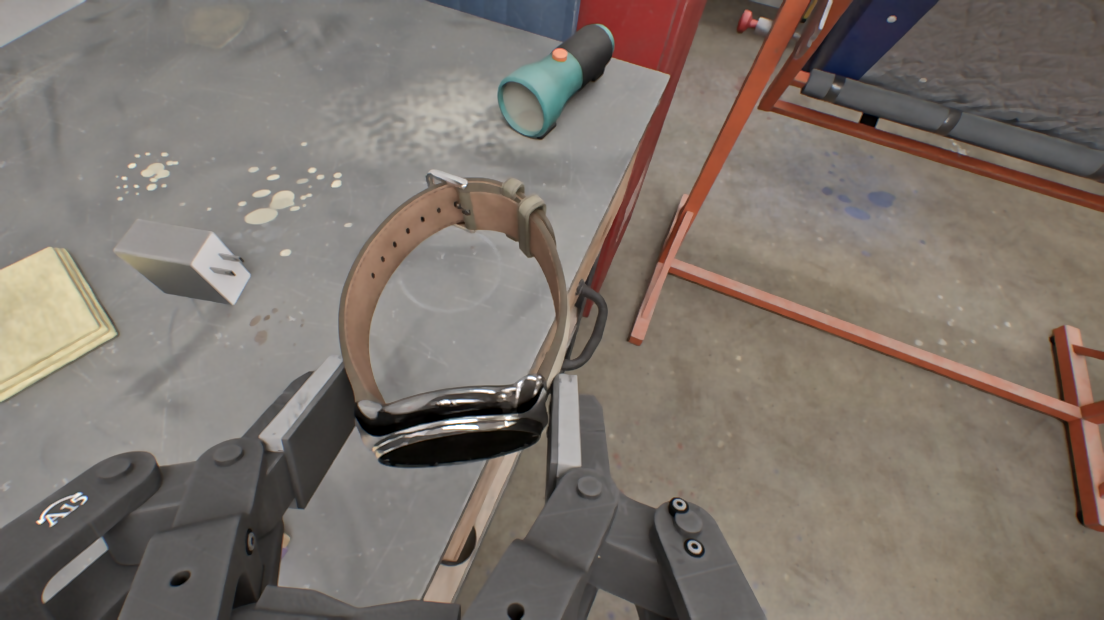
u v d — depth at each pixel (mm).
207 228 404
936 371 1351
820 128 1912
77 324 338
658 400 1291
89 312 344
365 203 427
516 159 466
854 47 931
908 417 1303
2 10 506
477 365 353
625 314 1424
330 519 296
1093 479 1187
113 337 348
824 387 1335
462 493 307
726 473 1201
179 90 492
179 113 474
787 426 1272
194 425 321
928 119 981
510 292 387
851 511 1170
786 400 1310
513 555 72
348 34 557
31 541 75
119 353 344
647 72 549
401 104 498
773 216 1656
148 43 529
